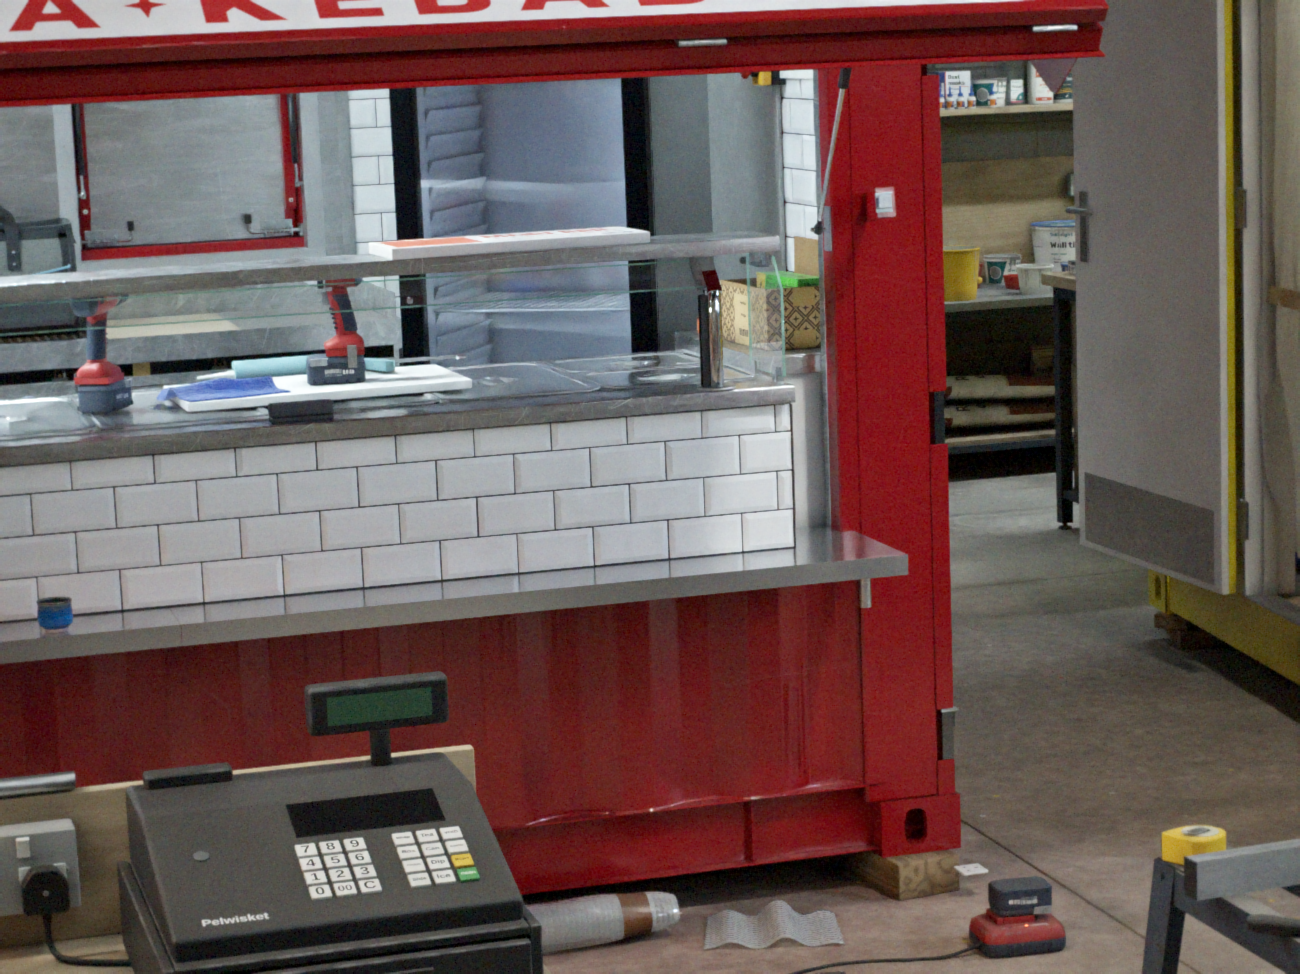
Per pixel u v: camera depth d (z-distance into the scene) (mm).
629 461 5616
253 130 7870
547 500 5579
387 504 5494
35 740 5512
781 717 5925
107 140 7761
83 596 5346
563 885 5868
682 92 6658
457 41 4298
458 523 5534
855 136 5788
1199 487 7657
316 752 5682
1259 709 7469
